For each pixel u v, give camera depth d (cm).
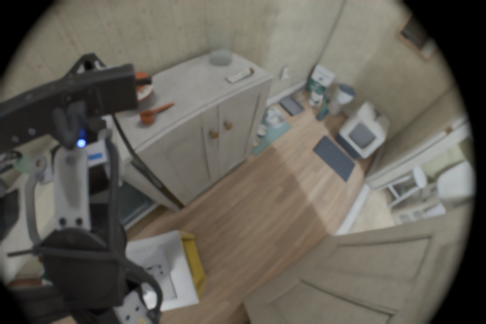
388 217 114.4
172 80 54.1
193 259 86.3
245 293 91.6
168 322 80.1
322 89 157.7
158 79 54.5
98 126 12.6
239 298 90.1
